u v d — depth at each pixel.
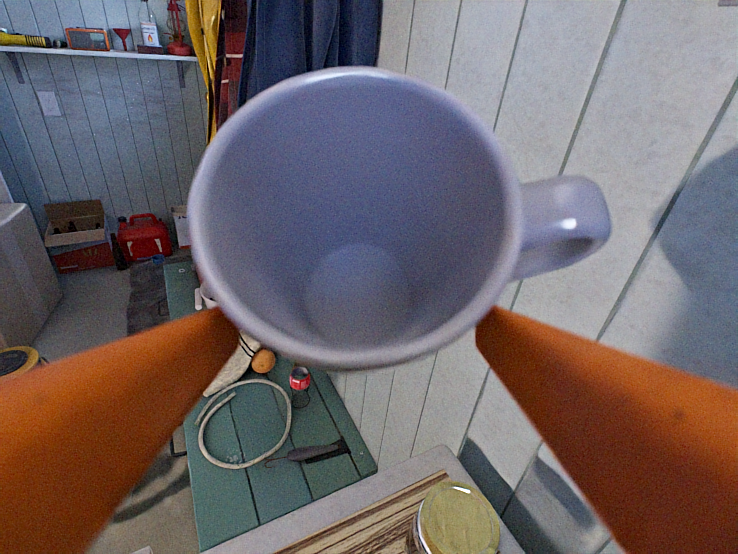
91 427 0.051
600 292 0.341
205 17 0.963
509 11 0.373
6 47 1.671
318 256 0.188
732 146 0.245
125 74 2.030
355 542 0.415
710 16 0.244
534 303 0.409
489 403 0.503
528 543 0.483
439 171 0.129
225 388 1.036
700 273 0.273
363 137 0.131
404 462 0.501
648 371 0.056
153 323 1.888
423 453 0.514
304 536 0.416
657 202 0.289
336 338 0.179
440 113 0.109
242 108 0.103
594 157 0.325
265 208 0.136
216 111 0.881
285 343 0.084
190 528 1.162
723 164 0.251
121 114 2.109
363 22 0.561
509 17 0.374
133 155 2.234
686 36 0.257
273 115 0.110
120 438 0.057
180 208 2.476
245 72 0.638
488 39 0.401
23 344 1.663
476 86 0.427
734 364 0.264
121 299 2.035
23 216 1.716
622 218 0.314
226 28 0.729
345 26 0.615
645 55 0.279
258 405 1.012
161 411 0.069
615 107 0.304
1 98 1.864
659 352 0.306
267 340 0.084
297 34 0.556
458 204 0.129
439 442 0.633
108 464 0.055
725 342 0.267
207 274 0.089
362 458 0.911
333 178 0.151
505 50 0.385
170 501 1.221
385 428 0.821
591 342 0.071
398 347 0.085
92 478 0.051
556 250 0.133
